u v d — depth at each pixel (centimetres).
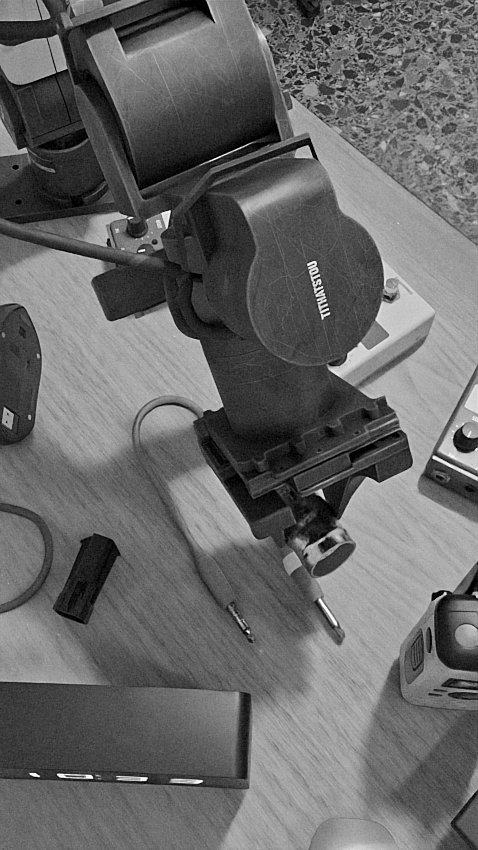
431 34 205.7
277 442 37.5
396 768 49.1
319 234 28.4
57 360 62.5
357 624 53.0
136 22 32.0
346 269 29.2
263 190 27.6
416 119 192.8
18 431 57.1
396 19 208.5
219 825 47.8
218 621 53.1
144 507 56.9
